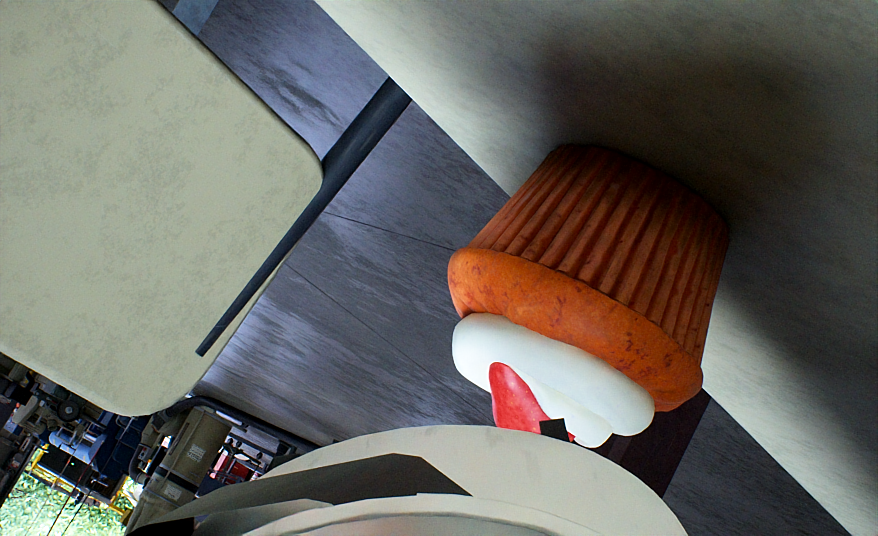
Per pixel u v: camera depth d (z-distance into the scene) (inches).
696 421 50.56
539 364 14.31
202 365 34.88
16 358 31.24
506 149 16.66
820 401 19.86
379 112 35.31
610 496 7.09
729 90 12.33
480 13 13.45
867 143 11.97
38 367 31.67
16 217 29.61
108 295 32.04
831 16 10.42
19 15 27.78
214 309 34.37
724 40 11.54
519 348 14.37
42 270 30.58
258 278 34.83
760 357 19.34
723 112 12.79
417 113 116.43
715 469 191.24
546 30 13.06
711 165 14.04
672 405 15.26
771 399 21.07
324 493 5.85
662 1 11.46
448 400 256.78
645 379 14.54
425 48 14.99
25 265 30.25
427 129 118.96
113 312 32.34
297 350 299.86
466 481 6.89
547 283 14.15
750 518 212.08
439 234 149.34
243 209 33.65
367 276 189.30
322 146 140.53
